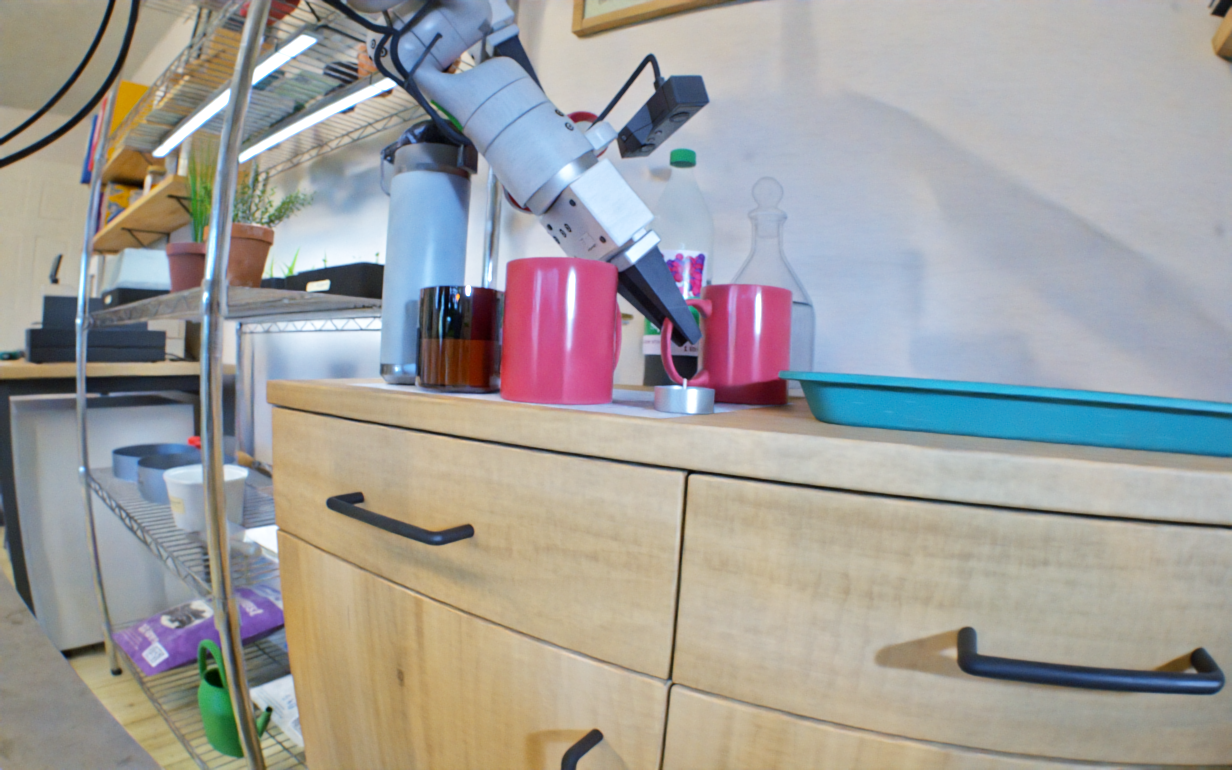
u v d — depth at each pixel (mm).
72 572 1084
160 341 1274
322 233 1214
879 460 262
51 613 1021
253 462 1195
